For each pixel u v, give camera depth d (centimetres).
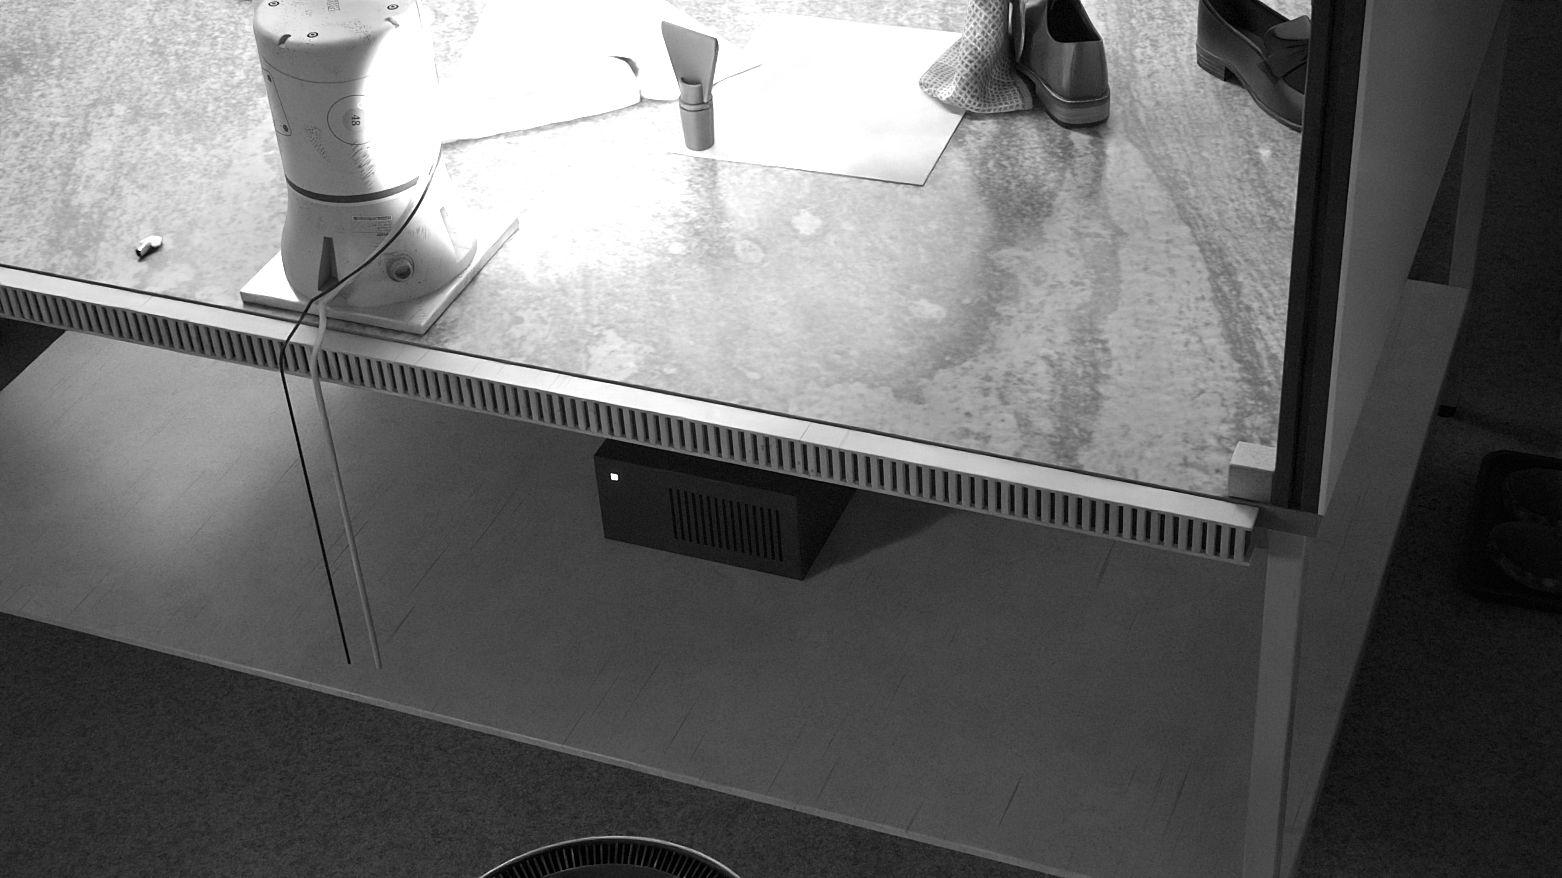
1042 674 276.8
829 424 222.4
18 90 284.1
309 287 240.9
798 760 268.1
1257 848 235.3
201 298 245.5
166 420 327.5
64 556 305.2
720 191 256.1
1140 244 242.8
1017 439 218.3
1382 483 300.7
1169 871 251.7
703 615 288.6
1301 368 199.2
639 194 256.6
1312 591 285.4
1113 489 212.2
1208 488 211.0
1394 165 207.9
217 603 296.0
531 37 286.5
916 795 262.7
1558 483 324.5
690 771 267.8
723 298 239.7
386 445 319.9
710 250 246.9
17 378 337.8
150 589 298.9
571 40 285.2
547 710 277.1
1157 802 259.7
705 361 231.2
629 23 285.3
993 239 245.3
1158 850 254.2
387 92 229.7
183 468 318.6
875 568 293.6
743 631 285.9
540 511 306.6
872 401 224.3
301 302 241.5
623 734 273.1
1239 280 236.6
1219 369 225.0
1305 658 276.3
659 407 226.1
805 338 233.2
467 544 302.2
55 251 254.6
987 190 252.9
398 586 296.4
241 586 298.3
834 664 280.3
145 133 273.9
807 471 223.4
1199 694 272.6
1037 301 235.8
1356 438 308.3
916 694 275.4
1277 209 246.5
